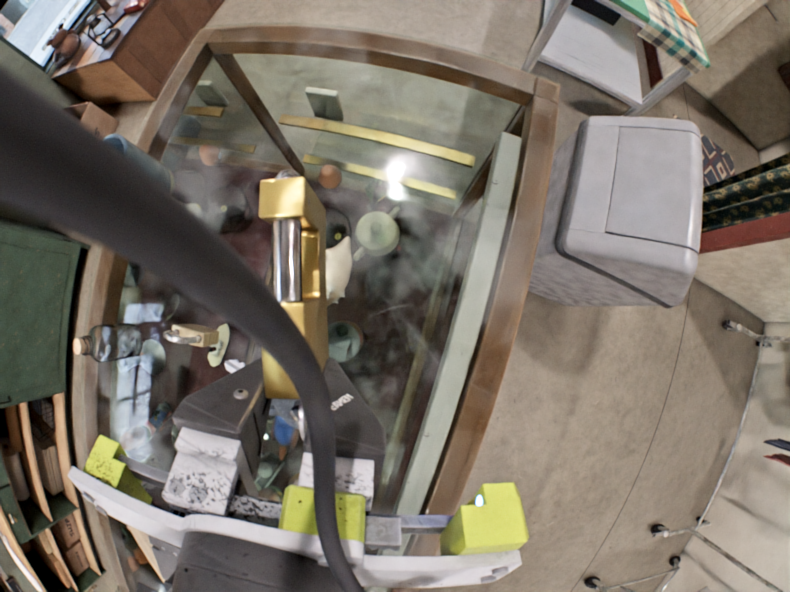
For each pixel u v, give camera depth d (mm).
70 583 732
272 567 67
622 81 1103
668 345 1316
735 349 1326
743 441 1246
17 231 714
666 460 1306
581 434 1301
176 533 78
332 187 730
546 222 801
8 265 690
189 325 320
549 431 1299
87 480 73
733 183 865
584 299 1042
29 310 868
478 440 348
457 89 1322
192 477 90
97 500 77
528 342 1304
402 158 1311
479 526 89
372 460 107
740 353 1327
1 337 672
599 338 1310
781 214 530
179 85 351
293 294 135
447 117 1318
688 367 1317
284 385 131
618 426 1304
